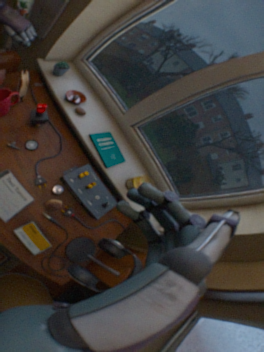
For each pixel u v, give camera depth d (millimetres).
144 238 715
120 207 117
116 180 493
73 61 448
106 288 1071
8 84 272
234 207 448
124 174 528
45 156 384
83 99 451
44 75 348
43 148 383
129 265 474
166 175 620
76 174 403
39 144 375
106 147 483
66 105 409
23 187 315
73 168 445
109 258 565
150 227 110
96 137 461
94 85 501
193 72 291
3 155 285
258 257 287
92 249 398
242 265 338
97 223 454
